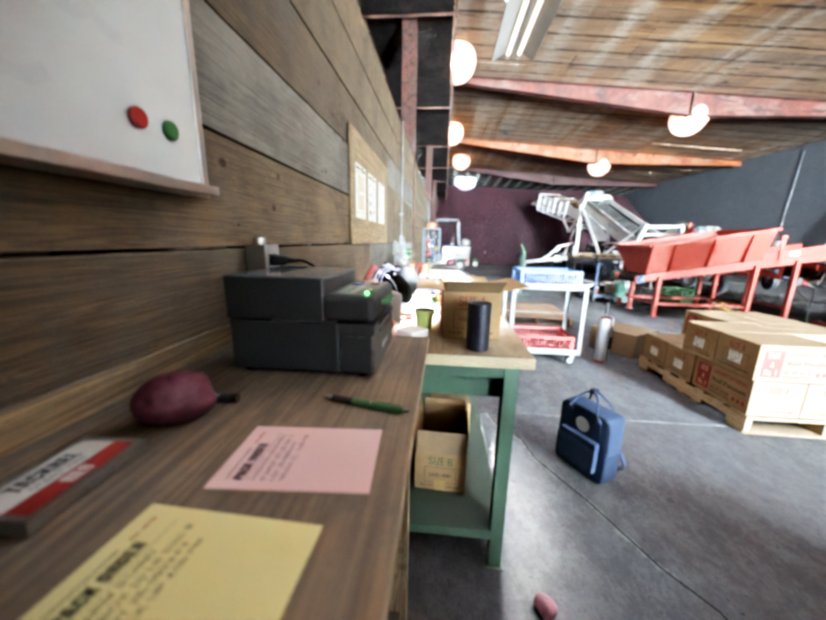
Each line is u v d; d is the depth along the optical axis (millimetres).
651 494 1639
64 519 281
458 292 1195
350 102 1614
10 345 371
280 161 958
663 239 6409
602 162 15480
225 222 729
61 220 417
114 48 456
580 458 1729
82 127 420
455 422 1656
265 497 310
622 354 3678
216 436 402
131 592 224
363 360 571
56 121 392
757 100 9381
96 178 420
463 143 15842
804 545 1375
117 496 307
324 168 1302
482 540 1367
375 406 471
